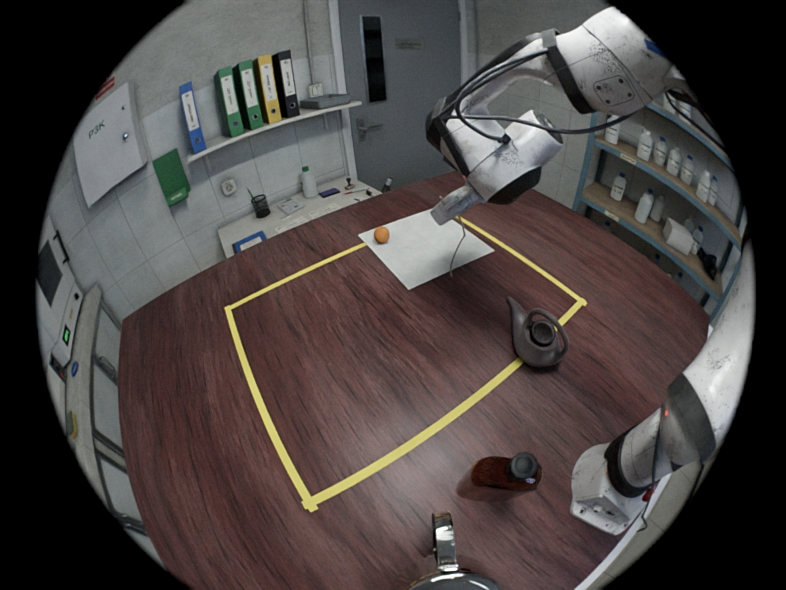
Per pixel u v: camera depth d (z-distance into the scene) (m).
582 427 0.447
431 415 0.507
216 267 0.870
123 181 0.831
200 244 1.315
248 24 0.765
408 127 1.718
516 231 0.907
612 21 0.097
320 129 1.390
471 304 0.693
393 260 0.826
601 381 0.508
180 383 0.557
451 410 0.510
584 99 0.203
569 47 0.167
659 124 0.869
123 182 0.834
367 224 0.973
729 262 0.743
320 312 0.703
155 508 0.312
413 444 0.469
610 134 1.019
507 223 0.943
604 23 0.109
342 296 0.737
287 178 1.446
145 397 0.517
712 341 0.134
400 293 0.733
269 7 0.749
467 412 0.505
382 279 0.773
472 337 0.625
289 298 0.743
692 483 0.622
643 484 0.220
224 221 1.344
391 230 0.936
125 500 0.399
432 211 0.550
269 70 0.842
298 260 0.857
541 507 0.355
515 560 0.290
